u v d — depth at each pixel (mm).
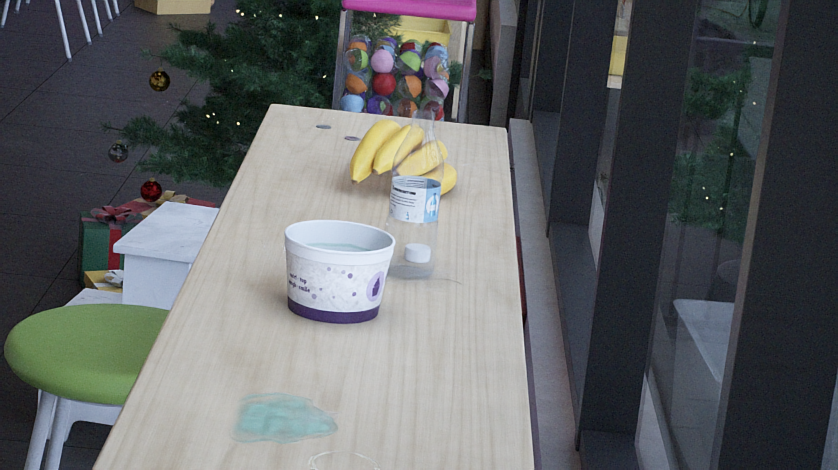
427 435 1823
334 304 2103
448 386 1958
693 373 2467
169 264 4188
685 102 2815
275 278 2250
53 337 2797
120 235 5391
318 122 3067
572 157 4697
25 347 2752
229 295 2171
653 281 2970
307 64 5121
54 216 6077
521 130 5920
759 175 1845
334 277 2091
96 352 2753
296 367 1966
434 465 1754
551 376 3780
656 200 3037
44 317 2881
